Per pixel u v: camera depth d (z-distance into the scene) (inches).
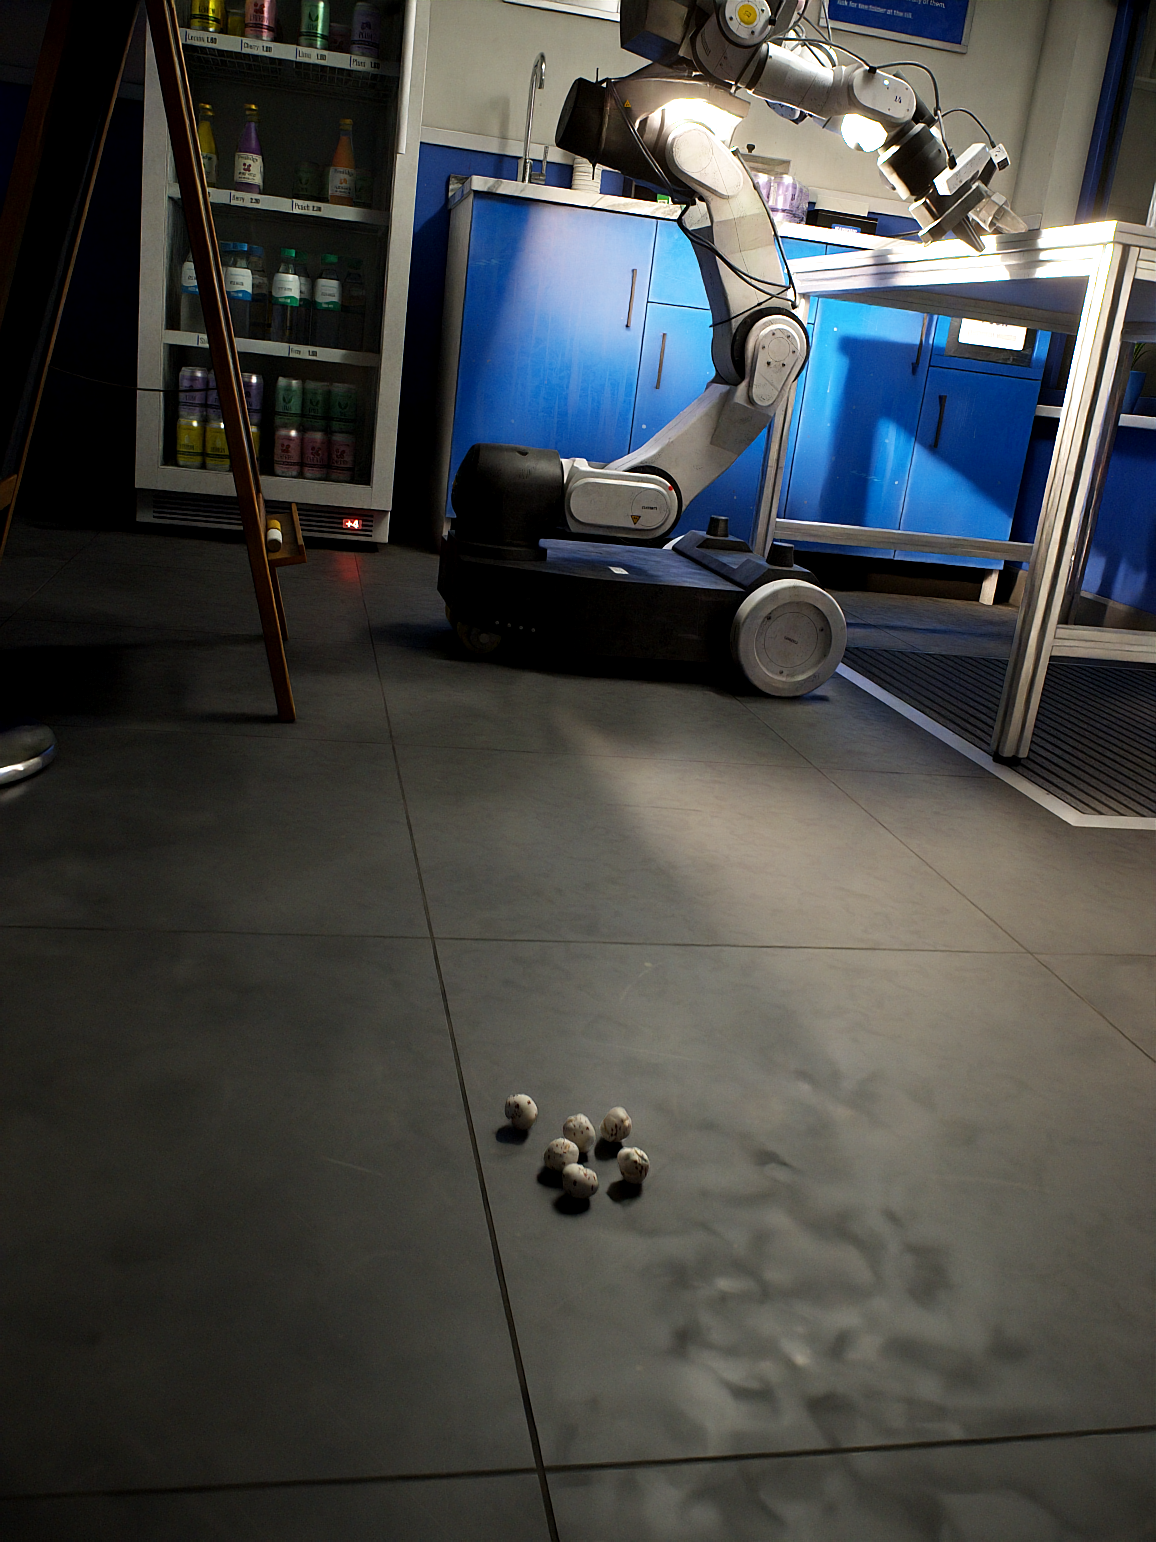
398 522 151.03
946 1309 30.74
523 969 45.37
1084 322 71.99
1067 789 75.01
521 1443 25.47
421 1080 37.75
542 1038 40.91
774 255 89.39
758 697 88.99
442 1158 34.23
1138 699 103.03
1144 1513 25.49
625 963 46.78
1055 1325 30.62
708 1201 33.77
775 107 98.41
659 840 59.50
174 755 62.99
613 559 96.39
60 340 138.93
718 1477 25.22
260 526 67.11
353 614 99.80
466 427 128.20
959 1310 30.76
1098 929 55.23
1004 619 136.28
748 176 86.49
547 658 92.95
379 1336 27.80
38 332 75.92
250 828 55.04
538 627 88.21
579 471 89.67
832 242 128.44
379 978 43.48
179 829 54.00
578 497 89.86
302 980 42.71
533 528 90.92
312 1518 23.27
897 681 98.44
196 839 53.18
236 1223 30.76
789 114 97.94
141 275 115.98
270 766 63.09
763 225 88.00
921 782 73.65
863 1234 33.17
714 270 89.73
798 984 46.77
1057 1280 32.25
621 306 127.37
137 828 53.57
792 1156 36.21
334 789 60.99
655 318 128.32
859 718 86.60
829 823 64.70
